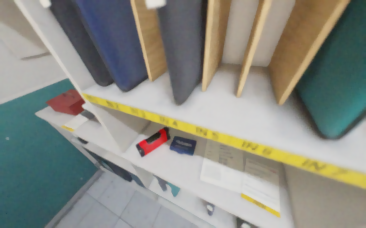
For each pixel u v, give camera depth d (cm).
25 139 76.2
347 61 13.6
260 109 22.4
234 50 38.7
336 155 15.1
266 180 40.7
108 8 22.0
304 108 22.0
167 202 102.1
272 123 19.6
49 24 23.7
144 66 32.1
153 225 99.4
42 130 82.5
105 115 39.6
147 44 28.2
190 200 74.4
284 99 22.0
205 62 23.8
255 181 40.6
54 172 94.6
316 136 17.3
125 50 26.4
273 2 29.3
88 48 26.5
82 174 116.0
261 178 41.2
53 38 24.7
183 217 94.7
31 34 67.6
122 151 50.8
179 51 18.2
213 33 22.1
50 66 78.9
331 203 24.6
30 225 88.7
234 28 35.4
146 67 32.9
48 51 75.1
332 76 15.5
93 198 116.5
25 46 66.7
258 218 33.6
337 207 23.3
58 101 72.5
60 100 73.3
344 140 16.6
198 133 21.4
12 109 68.8
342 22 15.1
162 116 22.8
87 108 62.1
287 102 23.6
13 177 75.3
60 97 76.0
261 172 42.7
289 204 35.6
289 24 27.7
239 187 39.6
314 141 16.7
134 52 28.6
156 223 100.3
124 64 26.7
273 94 25.9
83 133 61.5
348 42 13.8
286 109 22.1
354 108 12.8
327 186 26.2
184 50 19.4
